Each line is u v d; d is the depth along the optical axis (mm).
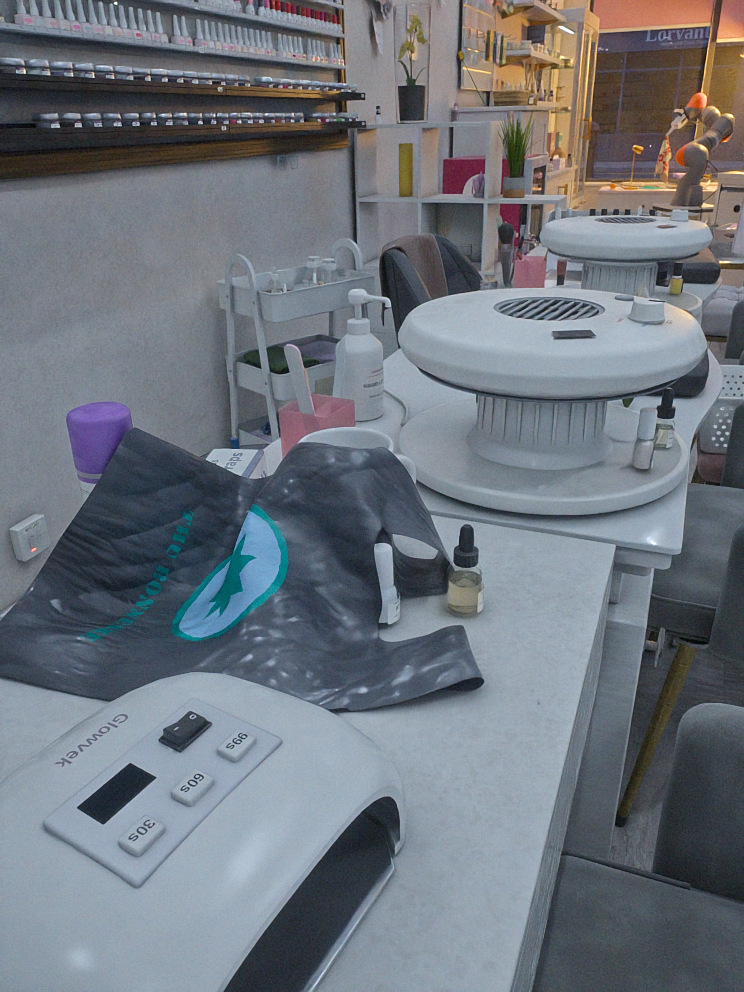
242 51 2320
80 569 659
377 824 462
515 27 5211
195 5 2065
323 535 648
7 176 1632
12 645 602
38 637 607
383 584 626
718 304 3068
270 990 372
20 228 1710
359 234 3335
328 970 383
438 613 659
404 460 730
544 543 762
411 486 685
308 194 2924
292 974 379
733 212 4812
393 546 704
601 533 778
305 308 2257
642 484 823
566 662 595
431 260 2290
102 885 327
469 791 483
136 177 2032
